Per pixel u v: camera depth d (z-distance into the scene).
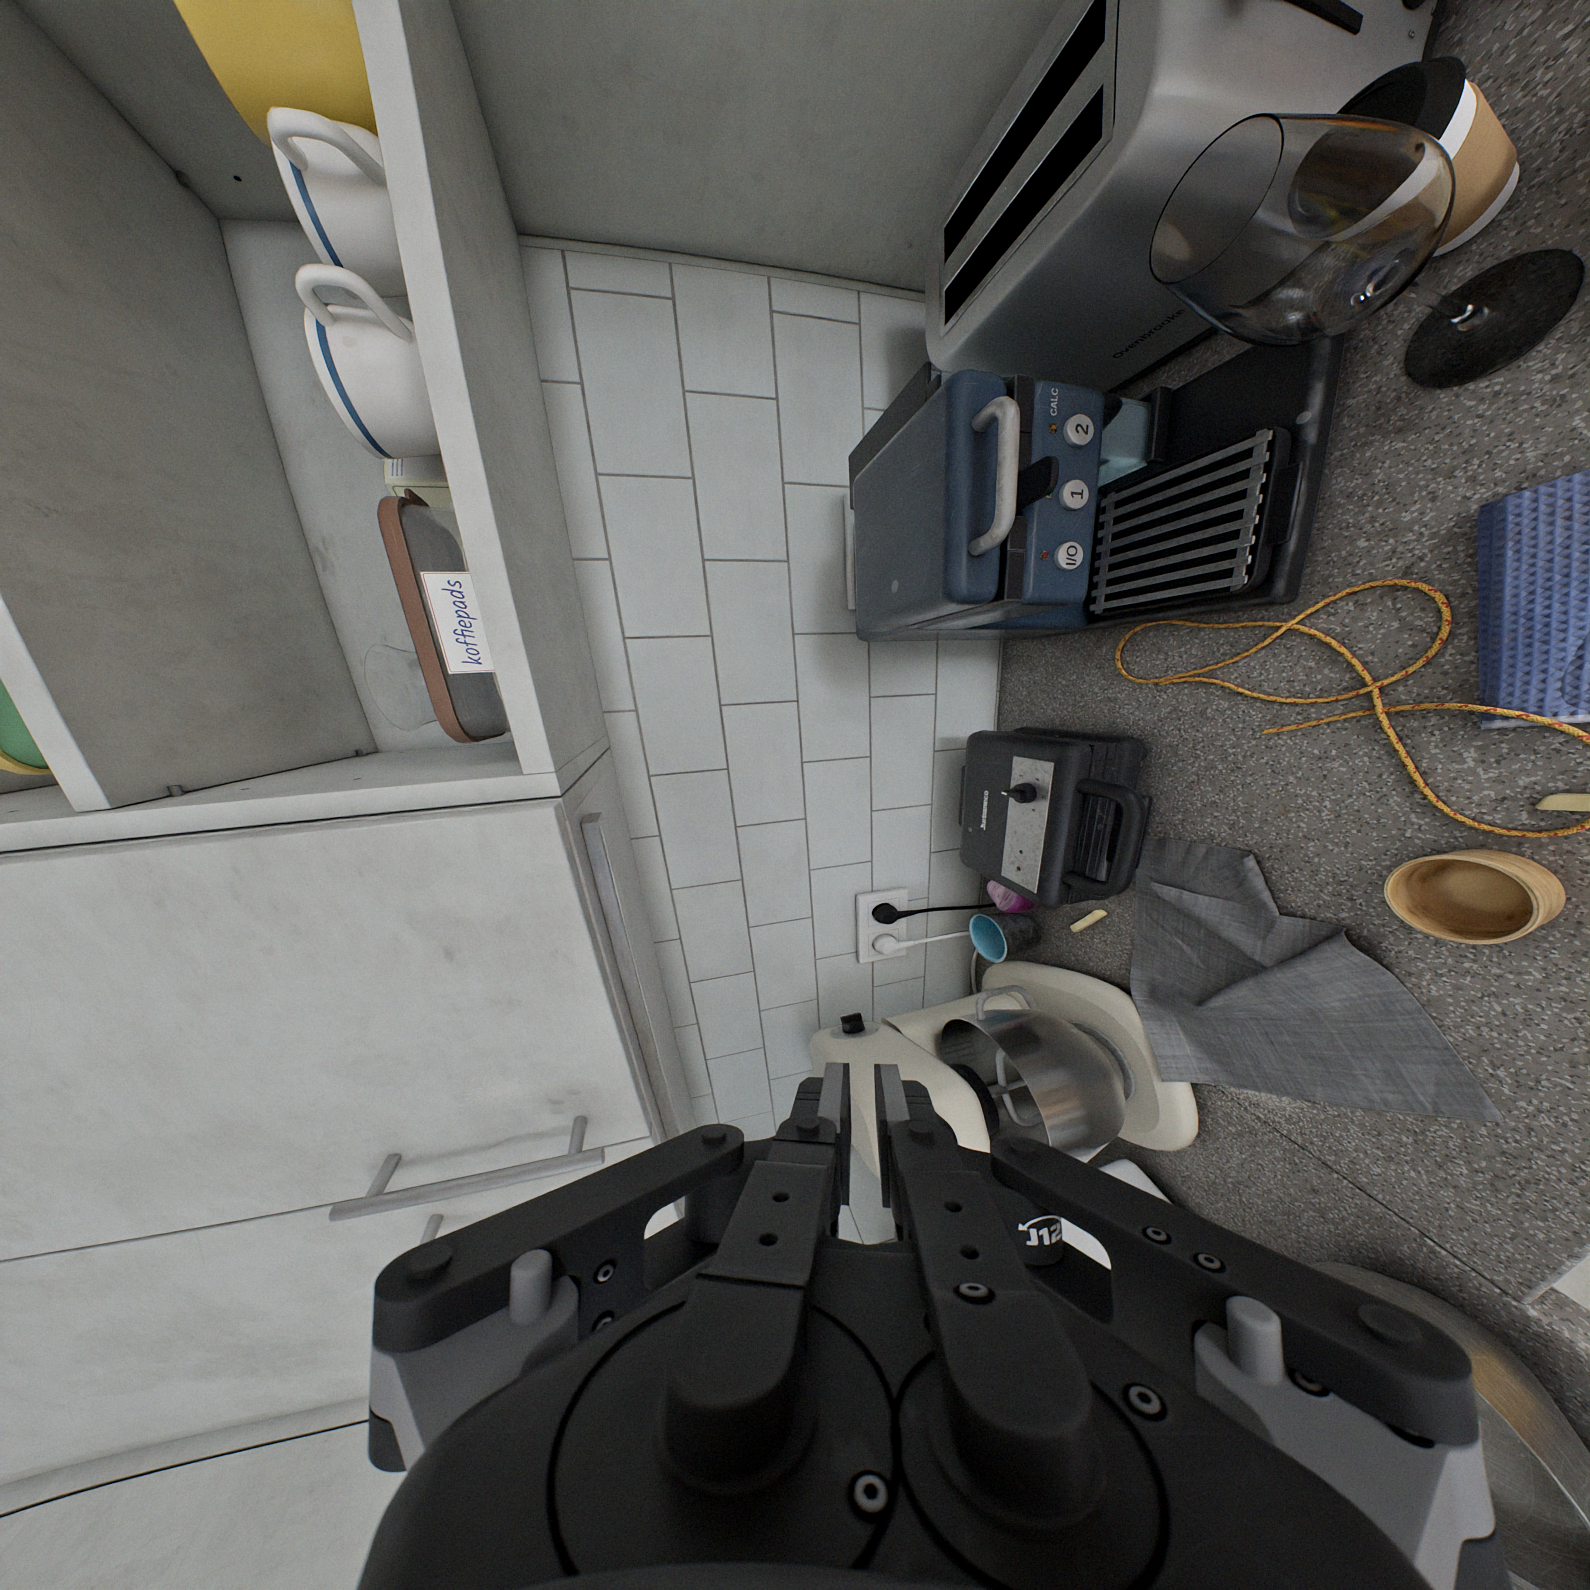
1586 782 0.228
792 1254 0.056
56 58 0.218
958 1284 0.051
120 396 0.253
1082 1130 0.441
